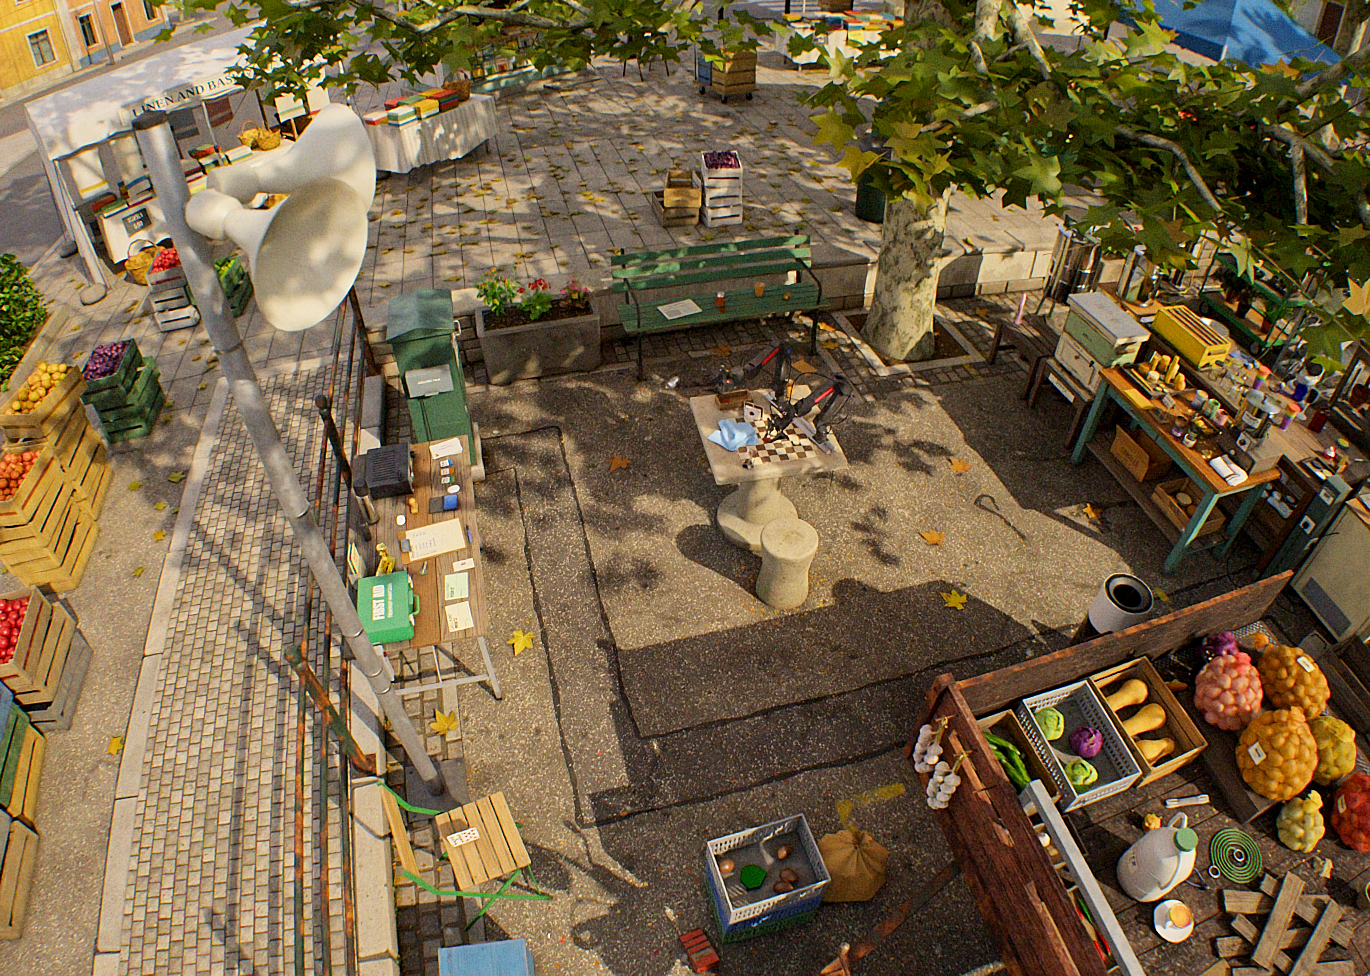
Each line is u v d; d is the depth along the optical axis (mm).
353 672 3929
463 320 5919
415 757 3274
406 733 3137
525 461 5308
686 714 3890
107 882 2997
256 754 3556
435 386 4538
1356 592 3743
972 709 2802
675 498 5027
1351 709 3549
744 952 3016
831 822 3442
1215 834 2462
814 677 4033
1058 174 3177
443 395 4676
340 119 1779
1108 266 6522
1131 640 2819
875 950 2994
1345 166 2525
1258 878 2312
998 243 6695
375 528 3804
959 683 2647
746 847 3033
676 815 3492
